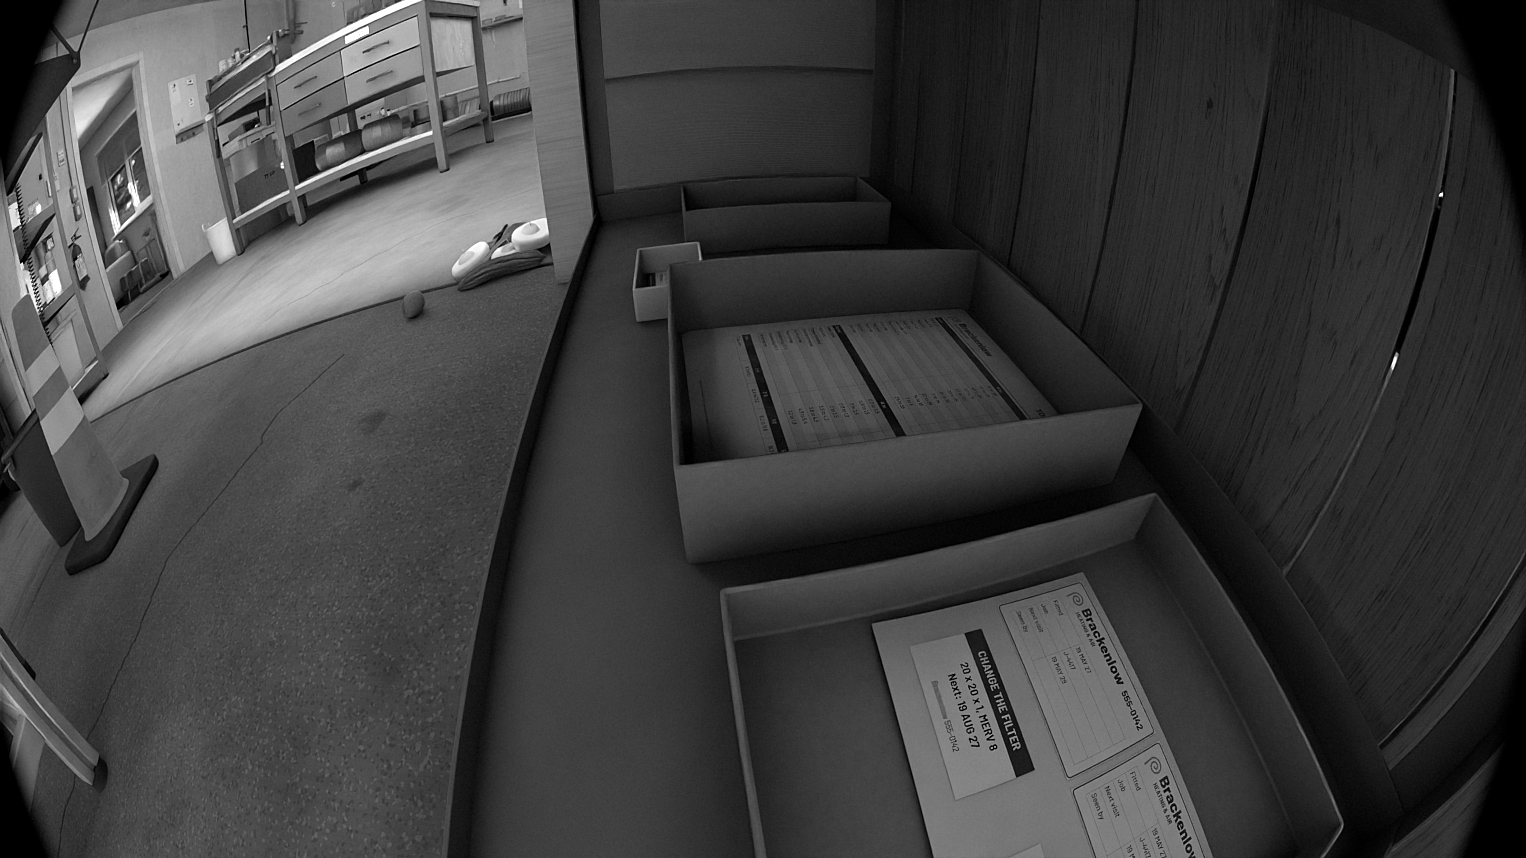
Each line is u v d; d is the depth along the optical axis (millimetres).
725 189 676
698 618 249
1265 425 232
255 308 1096
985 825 164
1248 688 167
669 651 236
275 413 637
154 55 1403
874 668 224
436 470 530
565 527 293
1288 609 182
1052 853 149
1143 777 162
